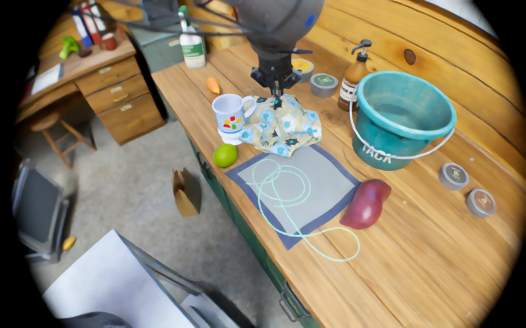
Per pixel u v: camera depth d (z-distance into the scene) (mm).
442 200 567
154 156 1830
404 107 646
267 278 1286
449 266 466
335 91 846
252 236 999
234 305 1200
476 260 469
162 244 1399
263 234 519
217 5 1437
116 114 1655
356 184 598
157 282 472
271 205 562
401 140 492
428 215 544
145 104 1749
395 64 680
